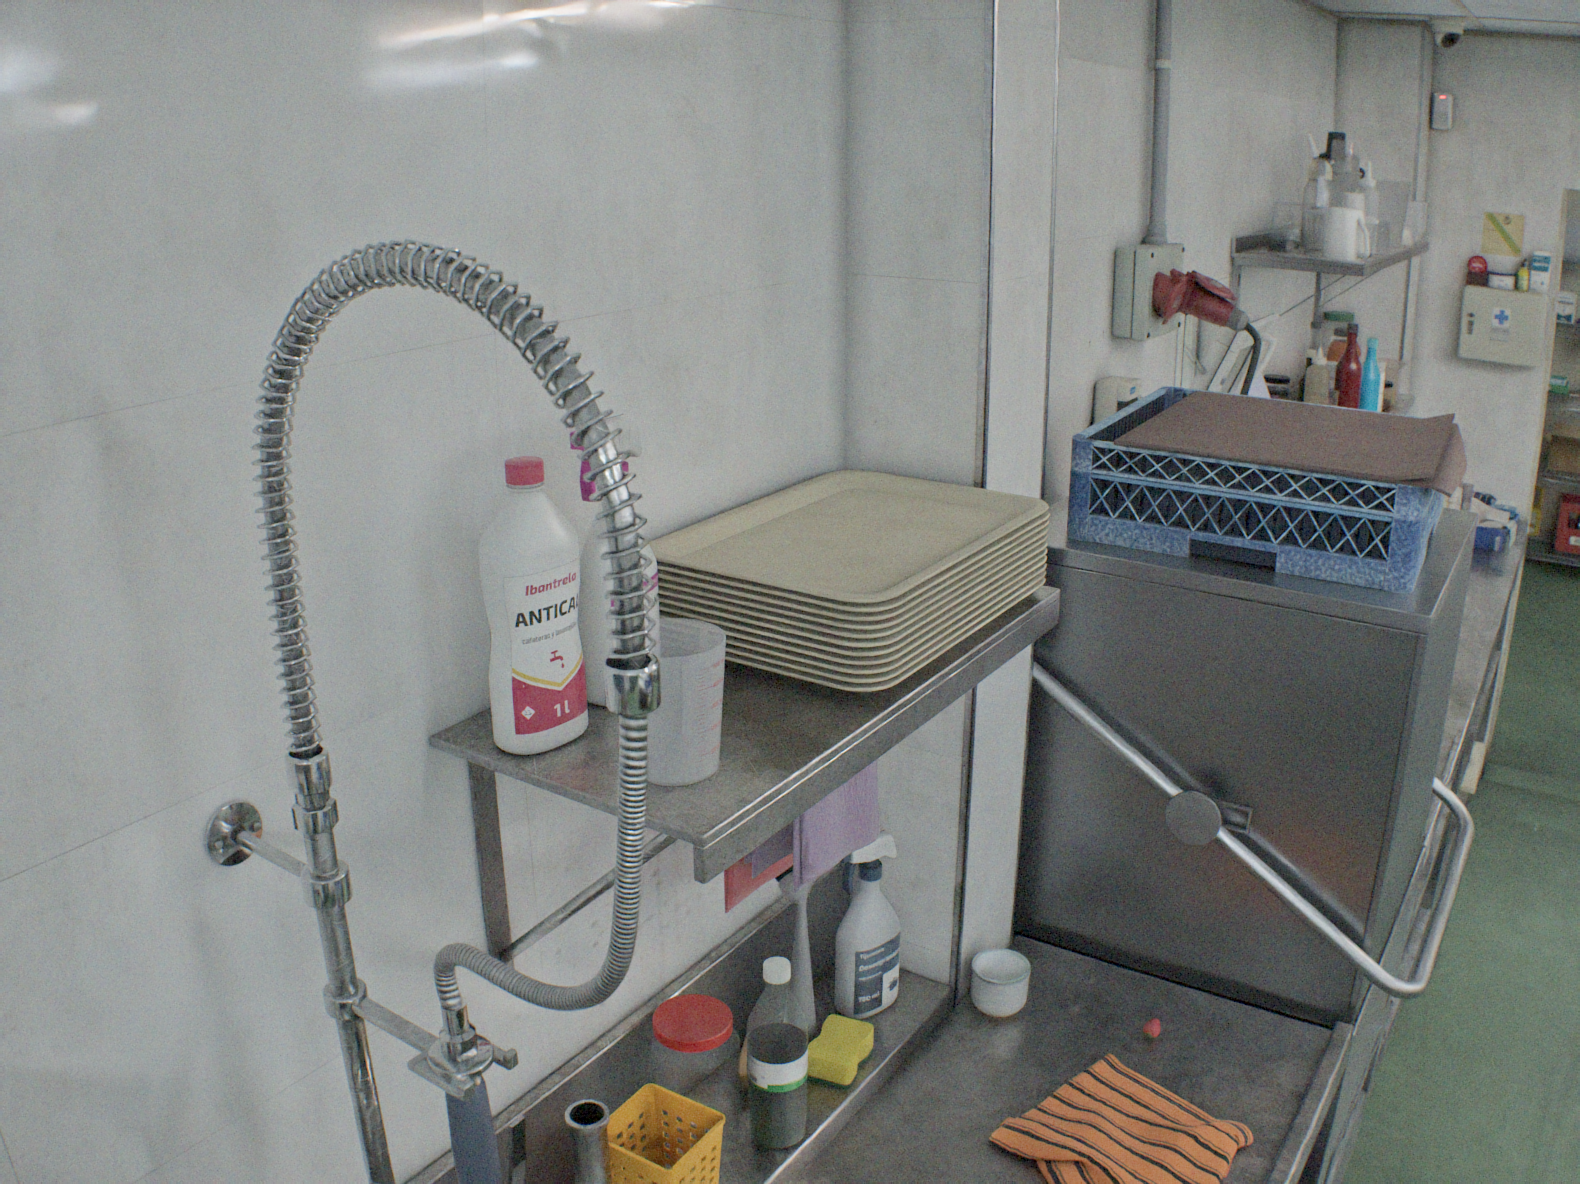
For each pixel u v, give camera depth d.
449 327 1.151
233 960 1.057
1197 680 1.798
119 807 0.947
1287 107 3.420
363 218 1.050
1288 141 3.472
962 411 1.633
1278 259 3.055
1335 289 4.091
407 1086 1.255
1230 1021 1.812
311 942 1.128
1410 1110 2.845
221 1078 1.060
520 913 1.360
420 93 1.073
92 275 0.860
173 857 0.994
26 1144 0.902
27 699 0.870
